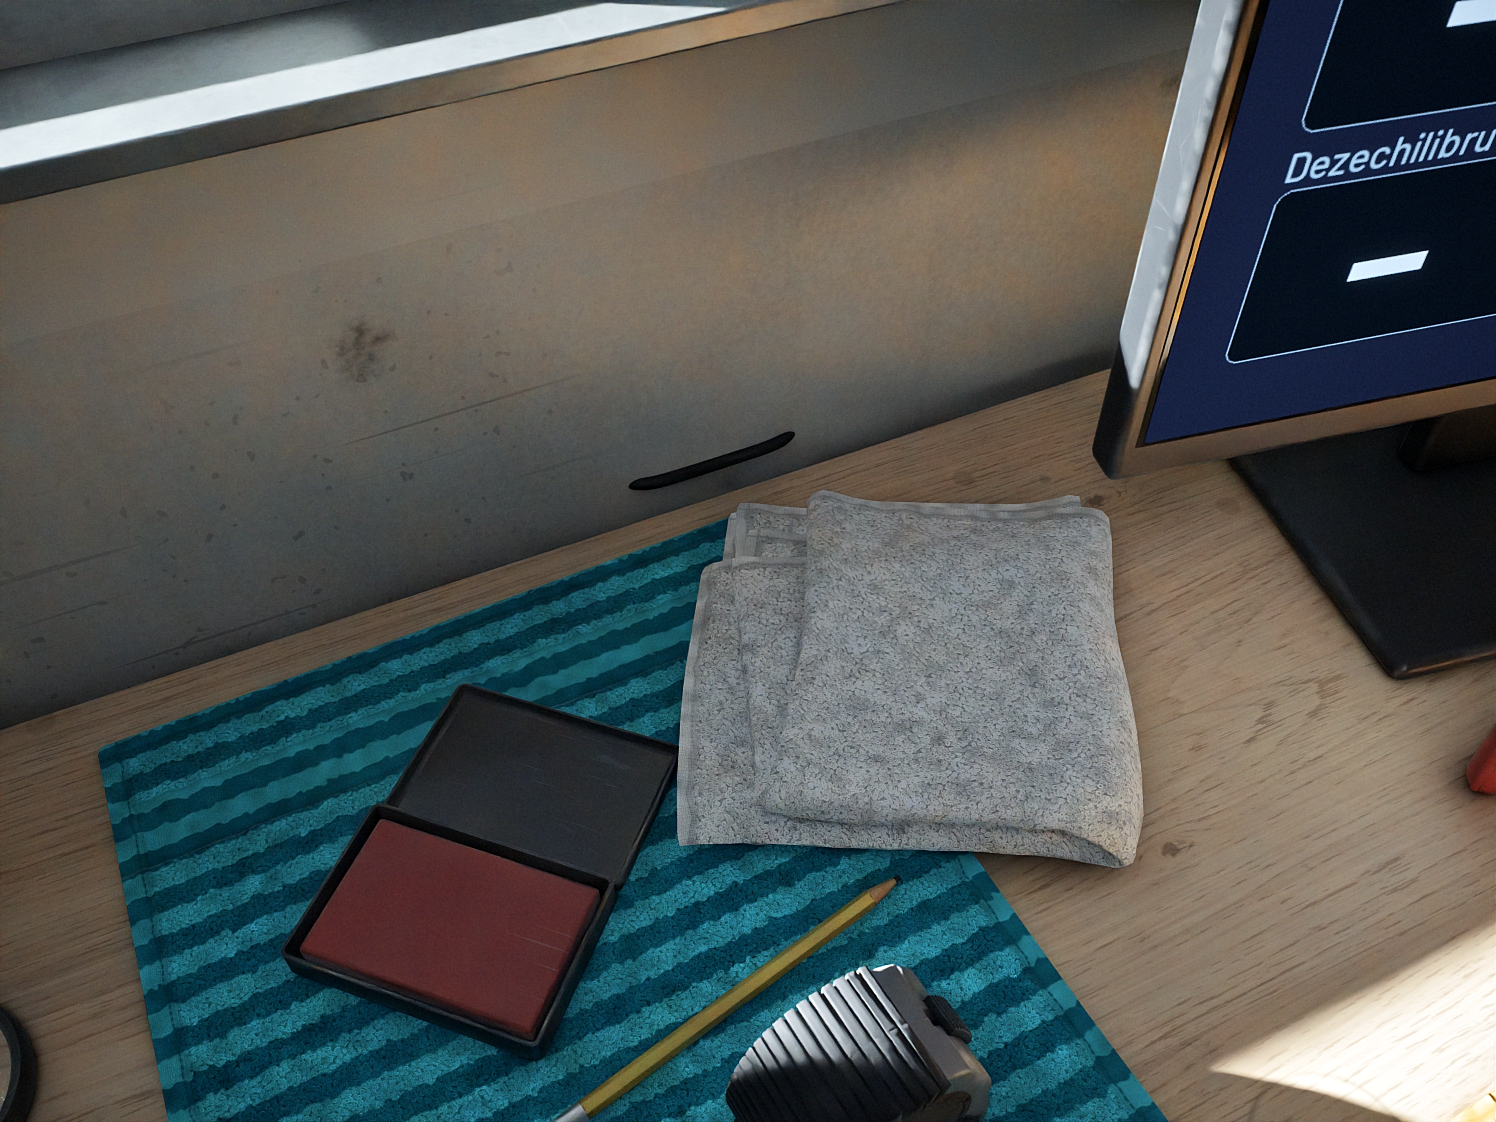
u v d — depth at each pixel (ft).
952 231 2.154
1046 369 2.503
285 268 1.703
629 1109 1.531
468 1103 1.540
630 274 1.940
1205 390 1.692
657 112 1.774
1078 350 2.504
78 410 1.718
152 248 1.611
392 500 2.046
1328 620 2.037
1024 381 2.500
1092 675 1.840
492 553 2.218
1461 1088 1.545
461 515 2.129
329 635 2.052
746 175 1.906
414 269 1.783
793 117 1.871
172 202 1.582
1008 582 1.969
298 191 1.639
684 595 2.078
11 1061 1.557
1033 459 2.299
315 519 2.008
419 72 1.510
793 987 1.630
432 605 2.091
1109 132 2.149
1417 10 1.347
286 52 1.551
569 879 1.713
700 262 1.980
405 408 1.936
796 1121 1.306
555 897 1.667
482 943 1.626
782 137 1.887
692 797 1.774
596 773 1.837
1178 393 1.683
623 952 1.666
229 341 1.741
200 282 1.667
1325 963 1.654
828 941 1.658
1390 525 2.119
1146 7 2.003
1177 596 2.076
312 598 2.117
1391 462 2.220
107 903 1.742
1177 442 1.758
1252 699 1.936
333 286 1.749
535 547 2.251
